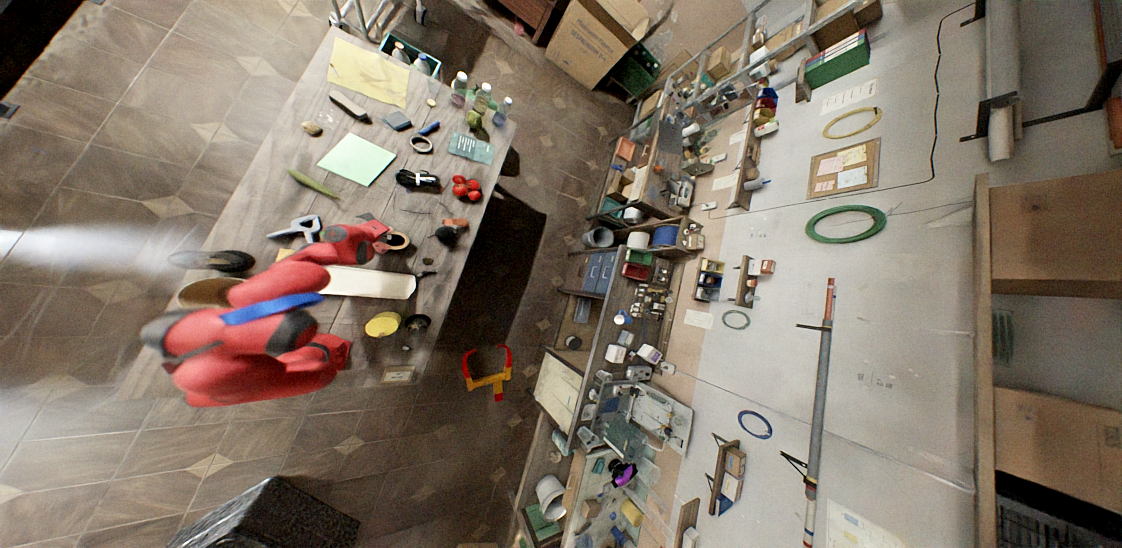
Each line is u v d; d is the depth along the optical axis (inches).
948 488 33.06
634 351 68.40
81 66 41.92
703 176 84.32
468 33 75.23
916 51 50.26
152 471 45.82
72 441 41.63
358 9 48.86
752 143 68.24
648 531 61.51
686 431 55.15
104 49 43.05
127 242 44.33
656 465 65.23
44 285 40.35
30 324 39.70
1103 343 28.57
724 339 61.85
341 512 59.87
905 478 35.82
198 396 21.56
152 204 45.70
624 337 65.85
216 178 49.65
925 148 44.87
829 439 42.79
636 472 59.91
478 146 48.40
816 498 39.58
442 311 45.36
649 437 69.34
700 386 62.80
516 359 83.99
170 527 46.91
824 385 41.41
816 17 58.17
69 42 41.34
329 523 56.07
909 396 37.78
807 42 58.65
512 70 82.77
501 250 81.03
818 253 52.37
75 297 41.72
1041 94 37.11
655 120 82.04
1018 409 26.24
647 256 70.74
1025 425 25.70
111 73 43.41
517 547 80.54
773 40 73.38
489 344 79.06
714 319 65.48
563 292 94.01
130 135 44.44
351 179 38.26
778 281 56.57
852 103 56.17
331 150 36.86
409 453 67.54
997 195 31.35
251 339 17.74
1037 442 24.98
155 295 45.91
